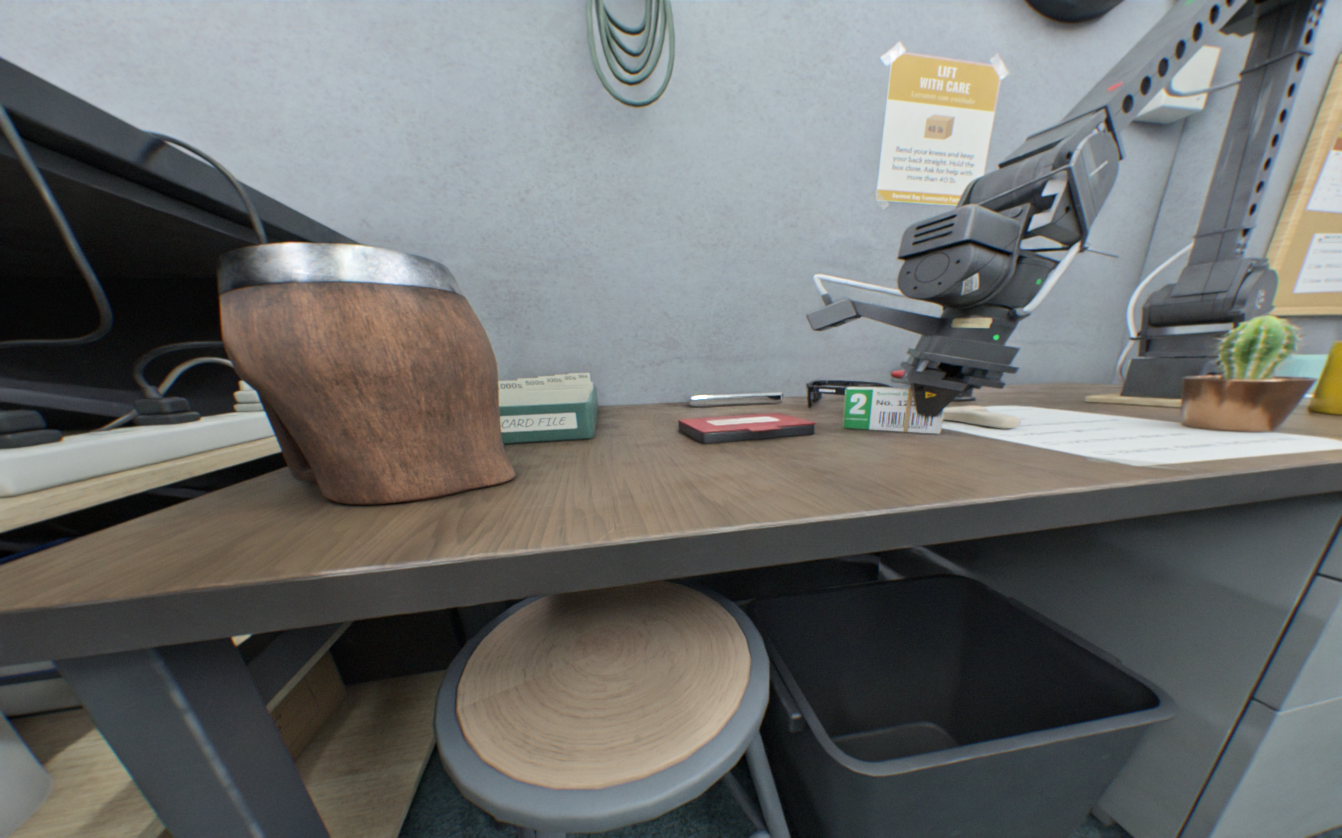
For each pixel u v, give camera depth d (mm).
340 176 581
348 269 199
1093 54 735
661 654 423
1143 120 784
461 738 337
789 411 575
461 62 569
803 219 722
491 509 221
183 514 229
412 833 584
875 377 845
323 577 156
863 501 215
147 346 548
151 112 525
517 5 563
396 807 540
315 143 565
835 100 675
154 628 149
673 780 299
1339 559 350
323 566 163
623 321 715
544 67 589
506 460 273
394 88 564
